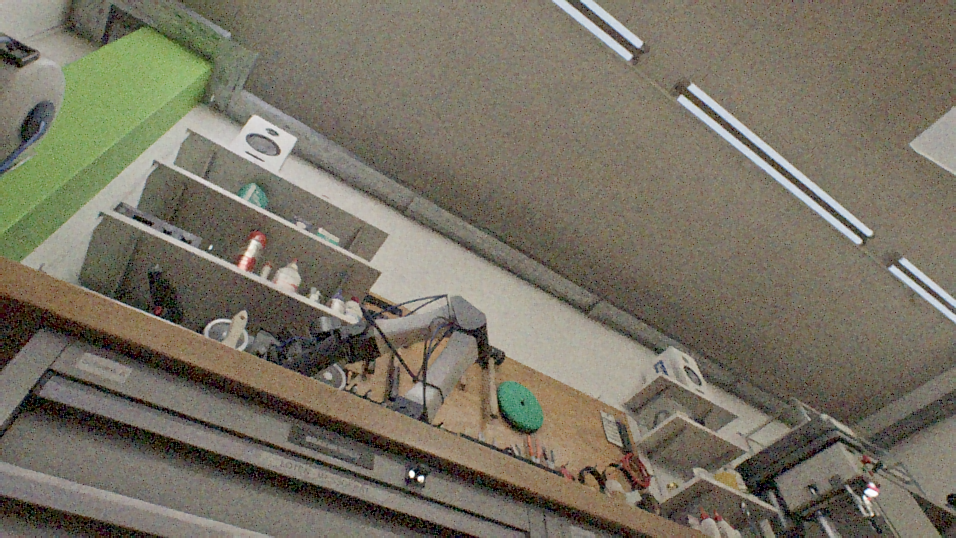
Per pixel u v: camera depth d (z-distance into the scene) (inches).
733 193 119.43
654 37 99.26
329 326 47.47
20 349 24.25
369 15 95.92
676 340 132.49
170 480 22.89
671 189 118.46
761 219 123.70
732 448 98.96
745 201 120.73
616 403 105.10
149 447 23.31
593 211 121.39
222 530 21.86
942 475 146.60
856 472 85.87
